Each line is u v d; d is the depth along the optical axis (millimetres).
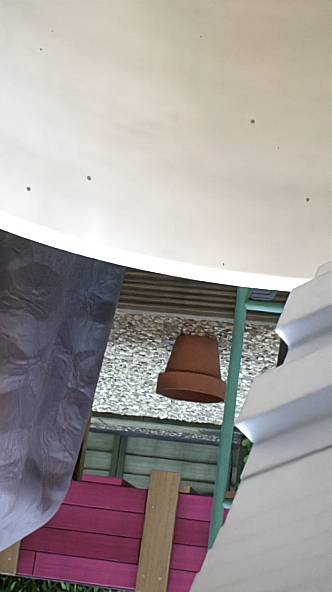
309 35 149
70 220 137
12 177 133
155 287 3258
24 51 135
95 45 142
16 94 134
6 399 2485
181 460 7463
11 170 132
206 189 144
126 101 143
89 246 138
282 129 146
